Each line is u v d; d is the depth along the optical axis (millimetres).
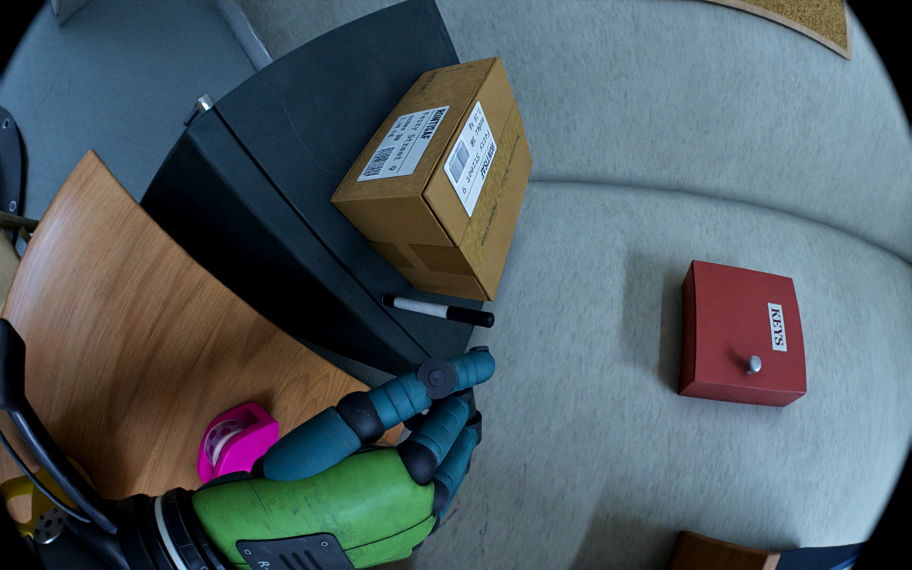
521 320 597
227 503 71
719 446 315
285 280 324
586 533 334
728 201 545
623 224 635
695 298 402
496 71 288
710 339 355
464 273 306
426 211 229
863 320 196
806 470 180
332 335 494
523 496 408
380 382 627
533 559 337
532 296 619
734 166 472
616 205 673
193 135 144
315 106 228
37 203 218
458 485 137
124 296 151
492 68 280
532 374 527
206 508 67
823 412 209
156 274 176
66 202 90
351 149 276
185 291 203
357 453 98
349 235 294
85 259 115
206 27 518
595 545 316
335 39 222
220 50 603
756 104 323
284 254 250
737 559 107
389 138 275
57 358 88
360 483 88
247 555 64
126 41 300
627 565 273
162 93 496
